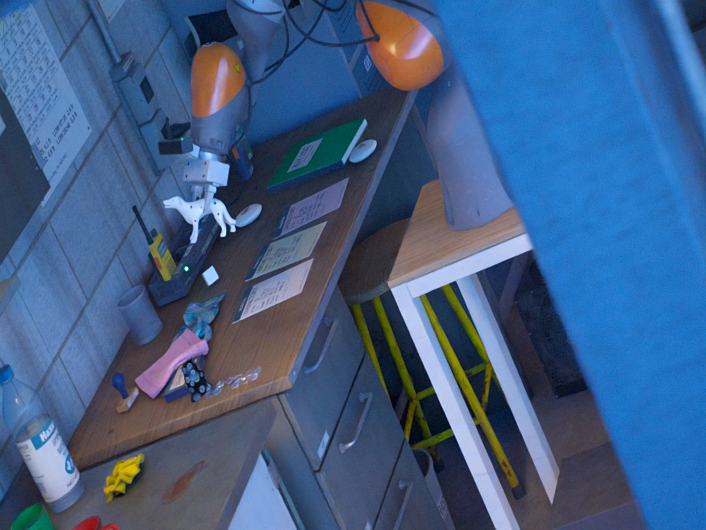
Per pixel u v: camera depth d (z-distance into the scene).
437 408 6.236
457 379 5.694
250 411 4.739
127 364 5.324
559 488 5.157
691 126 1.785
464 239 4.745
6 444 4.937
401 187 5.953
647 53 1.724
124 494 4.755
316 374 4.974
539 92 1.714
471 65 1.720
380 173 5.458
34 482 4.965
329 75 5.993
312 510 4.933
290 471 4.902
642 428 1.822
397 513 5.176
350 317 5.196
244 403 4.849
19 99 5.301
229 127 4.921
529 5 1.684
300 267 5.210
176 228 5.833
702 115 1.750
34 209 5.103
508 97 1.723
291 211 5.525
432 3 1.708
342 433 5.021
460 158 4.729
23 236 5.188
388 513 5.134
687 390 1.794
